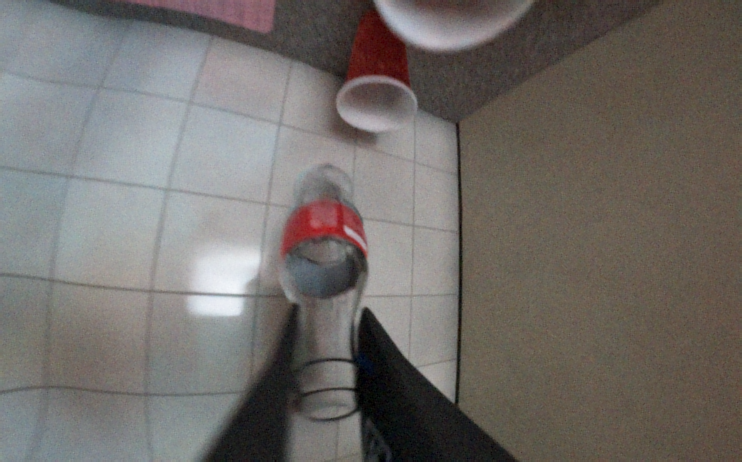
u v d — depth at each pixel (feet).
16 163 0.465
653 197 0.547
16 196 0.461
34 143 0.492
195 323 0.683
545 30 0.704
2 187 0.446
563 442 0.647
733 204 0.376
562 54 0.786
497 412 0.894
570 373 0.688
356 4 0.698
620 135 0.633
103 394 0.523
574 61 0.764
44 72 0.507
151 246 0.652
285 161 0.876
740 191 0.367
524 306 0.877
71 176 0.553
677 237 0.485
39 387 0.438
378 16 0.689
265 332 0.773
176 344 0.649
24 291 0.452
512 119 1.012
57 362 0.471
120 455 0.505
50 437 0.432
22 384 0.423
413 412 0.173
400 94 0.802
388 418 0.203
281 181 0.861
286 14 0.734
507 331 0.925
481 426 0.945
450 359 1.118
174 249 0.682
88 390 0.503
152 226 0.659
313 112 0.951
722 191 0.394
